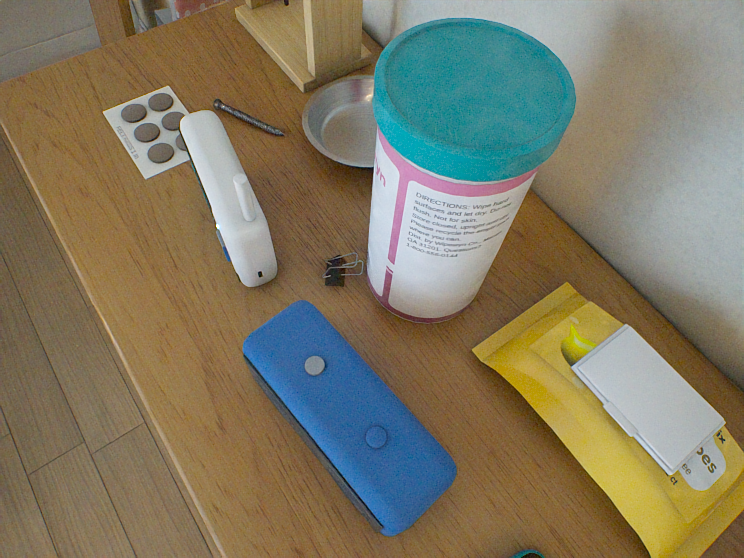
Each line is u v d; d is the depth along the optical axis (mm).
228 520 346
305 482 359
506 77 270
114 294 422
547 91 266
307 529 345
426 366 405
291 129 519
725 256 364
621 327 362
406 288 375
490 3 426
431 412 387
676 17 311
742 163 322
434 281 355
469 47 280
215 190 374
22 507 1074
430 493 298
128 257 439
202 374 393
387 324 420
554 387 362
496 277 447
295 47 558
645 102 356
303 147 508
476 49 280
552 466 372
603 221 444
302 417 317
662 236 401
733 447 338
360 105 537
